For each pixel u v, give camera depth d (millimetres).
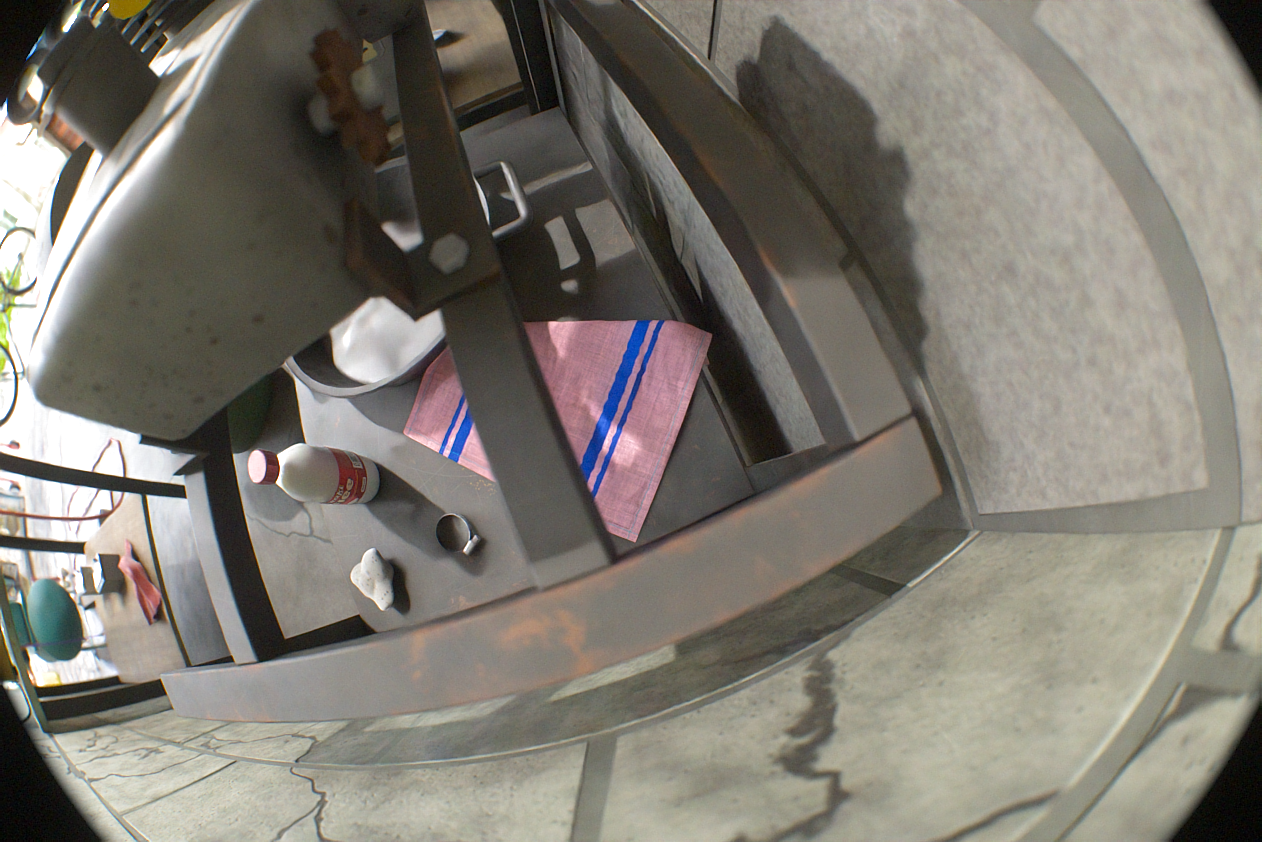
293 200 90
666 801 116
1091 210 80
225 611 141
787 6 166
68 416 822
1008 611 121
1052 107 74
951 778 64
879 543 305
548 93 547
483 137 570
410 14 187
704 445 475
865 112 171
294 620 696
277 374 809
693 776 129
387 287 138
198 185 55
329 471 369
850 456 155
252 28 60
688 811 106
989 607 134
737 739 146
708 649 267
